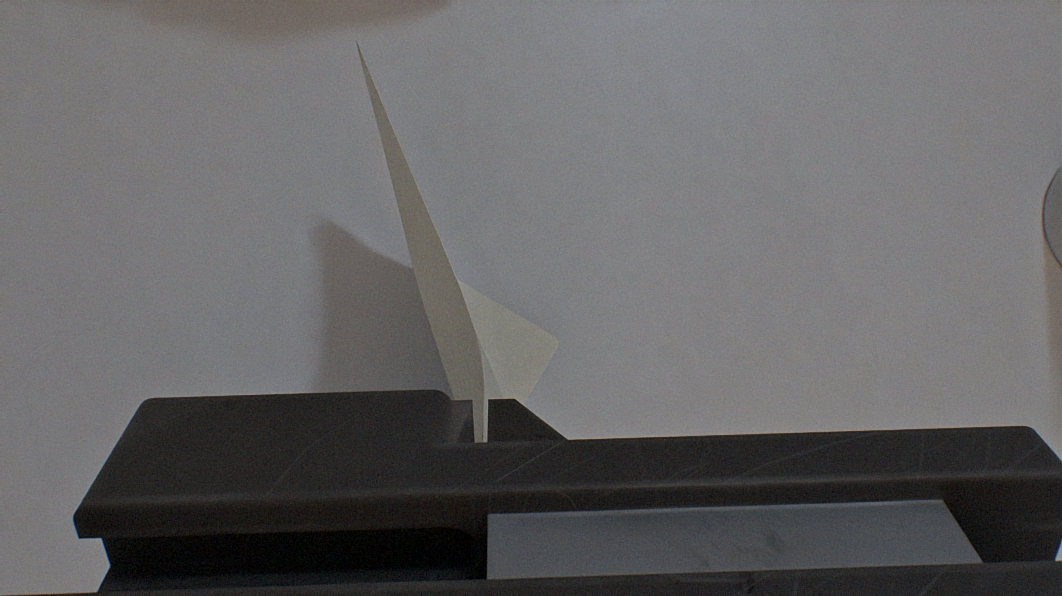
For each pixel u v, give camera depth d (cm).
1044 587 6.7
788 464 8.0
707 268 34.5
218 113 34.1
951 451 8.1
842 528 7.6
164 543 8.3
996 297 34.9
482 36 35.0
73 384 32.9
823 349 34.4
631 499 7.8
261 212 33.8
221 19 34.5
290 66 34.5
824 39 35.6
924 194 35.2
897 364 34.5
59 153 33.7
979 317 34.8
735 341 34.2
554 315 34.0
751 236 34.7
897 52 35.7
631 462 8.0
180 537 8.3
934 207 35.2
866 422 34.2
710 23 35.5
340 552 8.4
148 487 7.8
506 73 34.9
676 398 33.9
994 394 34.5
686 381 34.0
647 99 35.0
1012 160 35.5
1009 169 35.5
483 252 34.1
